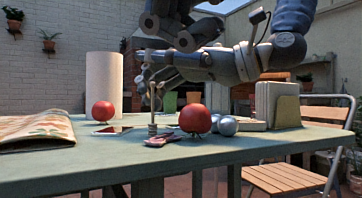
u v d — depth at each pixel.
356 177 1.819
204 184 2.026
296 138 0.425
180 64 0.473
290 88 0.587
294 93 0.599
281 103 0.544
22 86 2.768
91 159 0.273
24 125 0.486
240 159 0.333
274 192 0.832
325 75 2.555
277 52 0.423
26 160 0.266
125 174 0.253
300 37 0.417
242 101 3.096
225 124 0.423
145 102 0.512
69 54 3.015
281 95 0.562
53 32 2.930
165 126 0.575
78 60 3.065
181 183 2.046
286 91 0.576
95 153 0.301
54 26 2.937
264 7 3.384
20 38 2.764
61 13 2.976
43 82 2.872
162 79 0.558
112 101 0.733
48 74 2.899
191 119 0.374
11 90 2.716
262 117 0.547
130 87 2.707
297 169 1.104
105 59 0.722
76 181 0.230
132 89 2.654
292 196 0.862
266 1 3.351
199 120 0.372
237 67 0.447
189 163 0.292
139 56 0.518
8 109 2.701
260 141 0.393
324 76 2.565
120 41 3.054
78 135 0.435
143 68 0.527
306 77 2.340
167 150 0.322
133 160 0.270
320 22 2.616
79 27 3.076
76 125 0.580
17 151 0.302
